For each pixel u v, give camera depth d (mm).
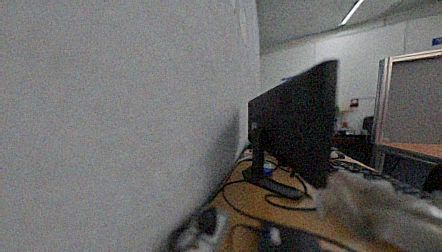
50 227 74
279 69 2634
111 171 111
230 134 492
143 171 143
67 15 79
